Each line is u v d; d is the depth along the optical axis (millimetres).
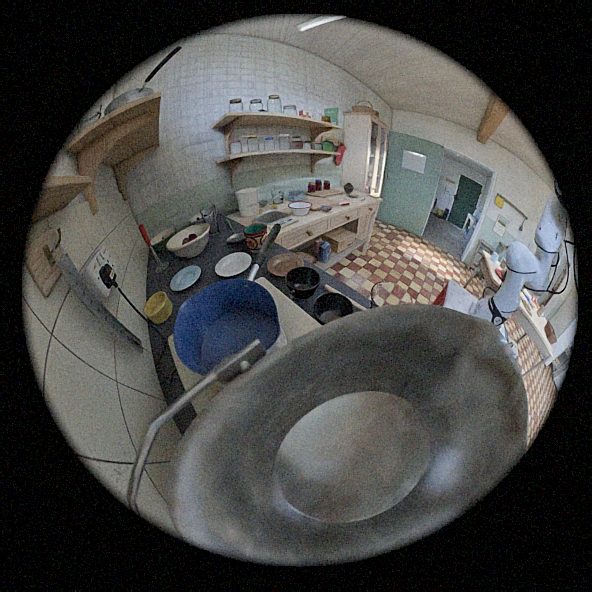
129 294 322
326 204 1100
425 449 104
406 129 1452
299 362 100
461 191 2882
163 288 492
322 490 90
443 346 116
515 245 153
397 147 1751
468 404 85
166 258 648
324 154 1131
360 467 112
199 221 775
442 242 2568
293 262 552
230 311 299
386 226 2822
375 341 124
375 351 134
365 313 105
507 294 219
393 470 95
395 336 123
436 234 2842
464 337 101
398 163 1966
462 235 2845
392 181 2285
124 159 266
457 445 64
